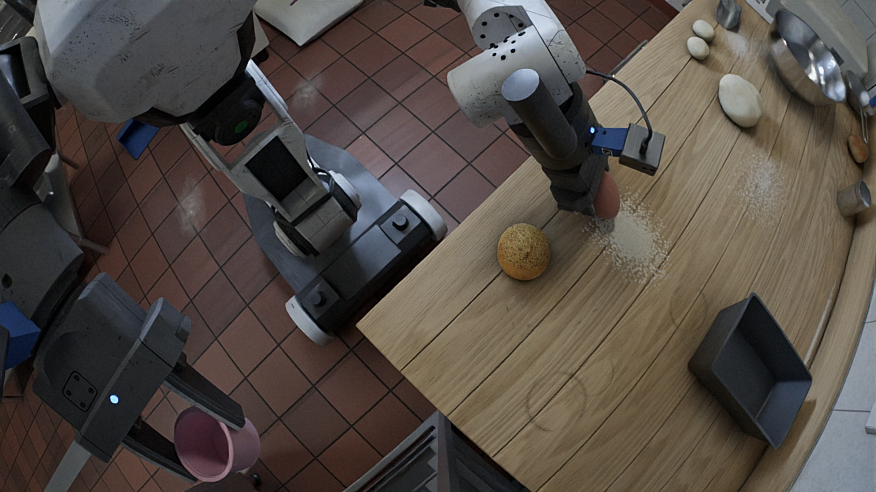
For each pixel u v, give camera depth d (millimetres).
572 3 1809
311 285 1249
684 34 677
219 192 1536
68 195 1304
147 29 269
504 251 530
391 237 1271
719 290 543
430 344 527
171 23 291
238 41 431
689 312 535
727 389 420
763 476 424
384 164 1562
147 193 1538
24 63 219
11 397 1127
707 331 527
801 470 366
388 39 1722
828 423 377
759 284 545
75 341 133
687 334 527
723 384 422
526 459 487
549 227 567
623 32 1768
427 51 1703
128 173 1566
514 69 326
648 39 1765
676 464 476
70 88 246
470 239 562
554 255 557
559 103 354
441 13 1767
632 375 514
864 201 497
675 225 569
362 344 1396
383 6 1782
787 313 531
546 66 318
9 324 88
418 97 1639
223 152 1582
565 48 305
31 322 106
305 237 831
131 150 1594
